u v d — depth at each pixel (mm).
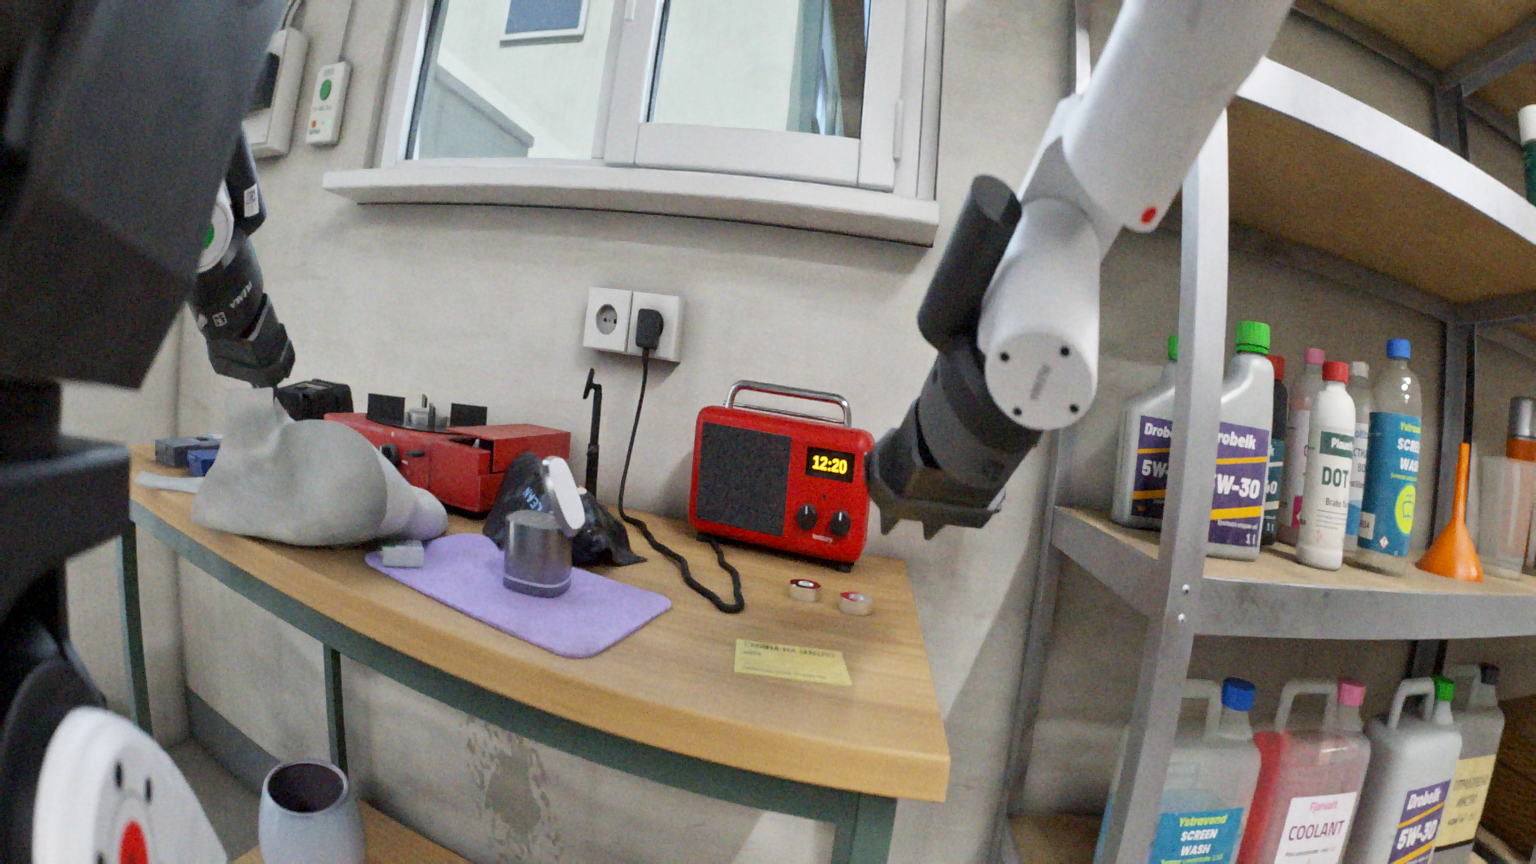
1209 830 595
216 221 391
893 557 1008
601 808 1075
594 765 1075
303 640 1175
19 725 80
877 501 513
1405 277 815
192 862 161
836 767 420
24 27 52
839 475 858
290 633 1182
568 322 1077
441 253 1114
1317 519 582
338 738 1091
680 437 1051
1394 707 592
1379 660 875
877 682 527
